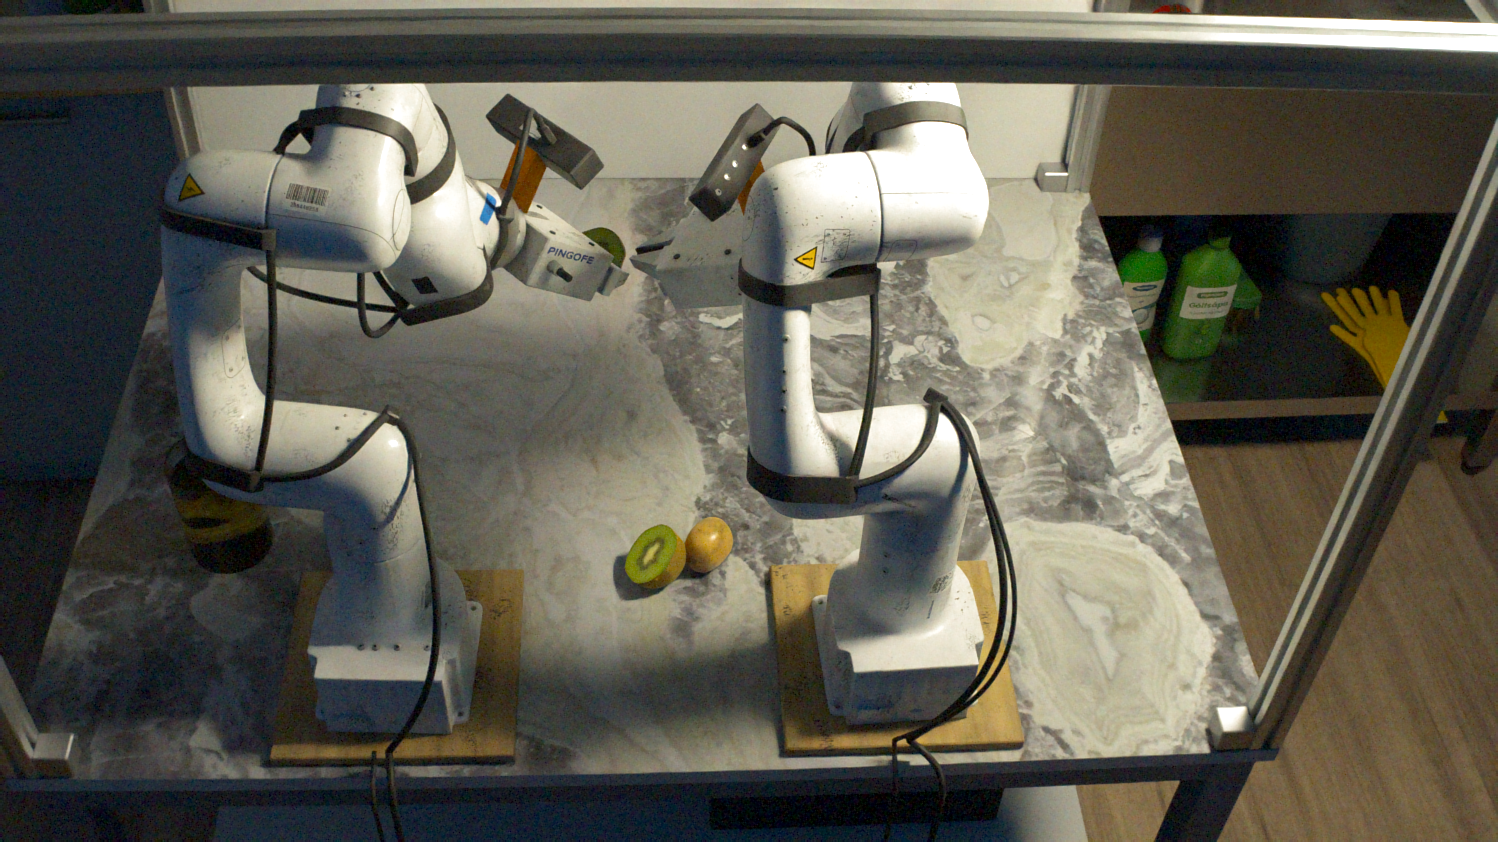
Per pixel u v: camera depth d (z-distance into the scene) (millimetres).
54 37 801
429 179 1168
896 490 1178
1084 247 1830
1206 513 2623
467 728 1308
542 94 1801
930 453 1176
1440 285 998
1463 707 2349
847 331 1705
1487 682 2385
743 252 1121
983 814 1907
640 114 1828
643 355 1665
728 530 1443
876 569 1269
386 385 1617
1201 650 1411
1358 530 1137
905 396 1636
